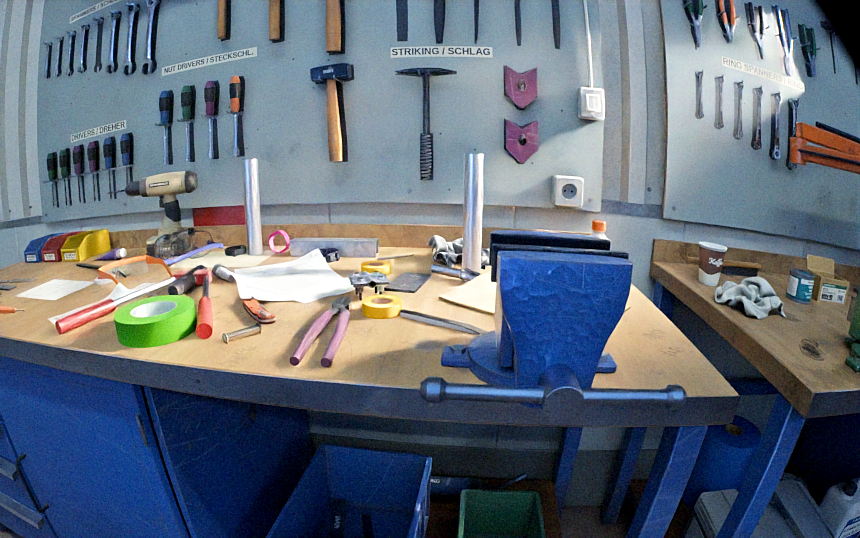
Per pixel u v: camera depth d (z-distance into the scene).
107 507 0.784
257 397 0.562
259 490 1.072
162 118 1.184
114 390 0.656
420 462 1.161
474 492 1.087
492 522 1.113
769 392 1.105
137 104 1.219
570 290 0.355
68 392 0.687
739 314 0.722
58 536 0.914
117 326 0.619
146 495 0.732
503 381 0.507
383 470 1.194
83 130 1.277
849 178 0.881
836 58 0.759
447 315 0.740
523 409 0.506
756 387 1.110
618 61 1.017
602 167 1.075
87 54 1.181
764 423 1.224
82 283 0.979
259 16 1.080
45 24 1.155
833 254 0.992
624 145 1.083
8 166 1.448
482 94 1.071
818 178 0.920
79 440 0.727
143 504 0.745
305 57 1.106
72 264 1.208
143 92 1.203
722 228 1.070
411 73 1.055
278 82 1.140
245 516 0.988
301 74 1.124
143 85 1.195
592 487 1.411
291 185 1.232
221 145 1.225
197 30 1.115
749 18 0.820
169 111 1.212
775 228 1.010
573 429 1.247
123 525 0.793
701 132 0.982
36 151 1.364
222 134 1.213
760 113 0.900
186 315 0.657
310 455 1.464
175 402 0.733
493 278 0.400
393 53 1.070
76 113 1.260
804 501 0.827
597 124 1.041
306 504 1.080
